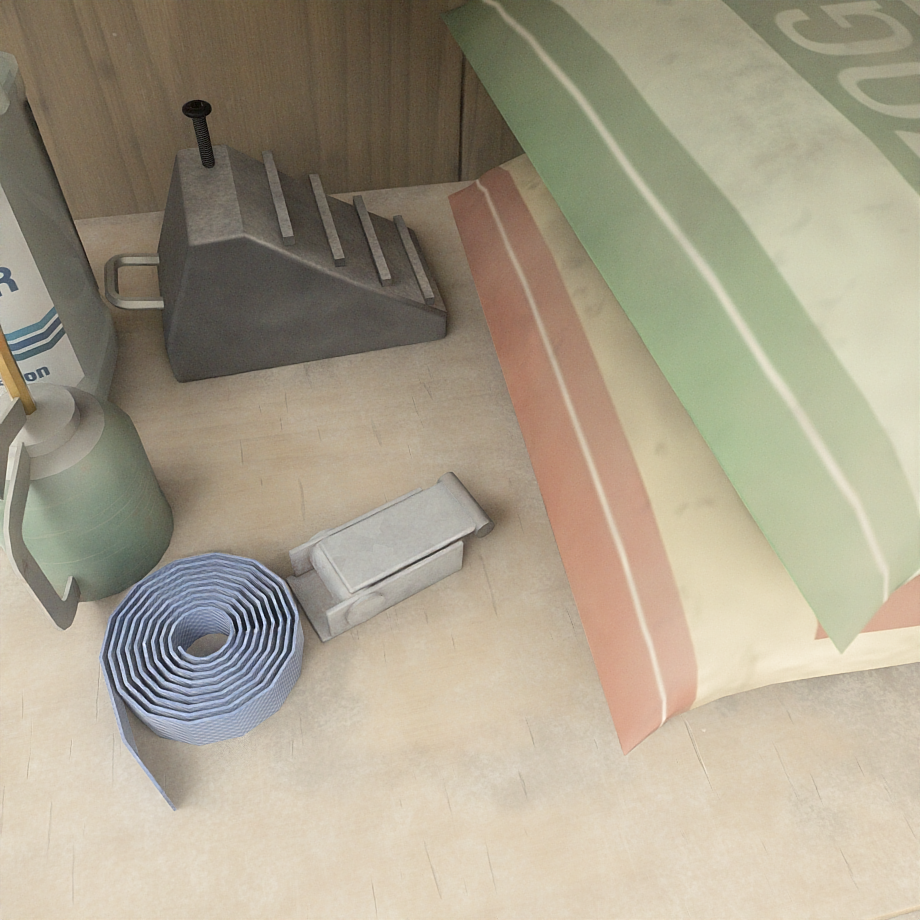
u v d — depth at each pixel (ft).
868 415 0.864
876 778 1.307
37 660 1.377
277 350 1.772
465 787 1.275
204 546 1.526
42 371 1.517
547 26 1.333
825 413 0.888
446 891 1.184
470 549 1.543
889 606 1.150
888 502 0.839
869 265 0.918
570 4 1.323
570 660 1.412
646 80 1.167
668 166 1.092
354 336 1.802
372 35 2.098
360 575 1.394
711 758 1.317
